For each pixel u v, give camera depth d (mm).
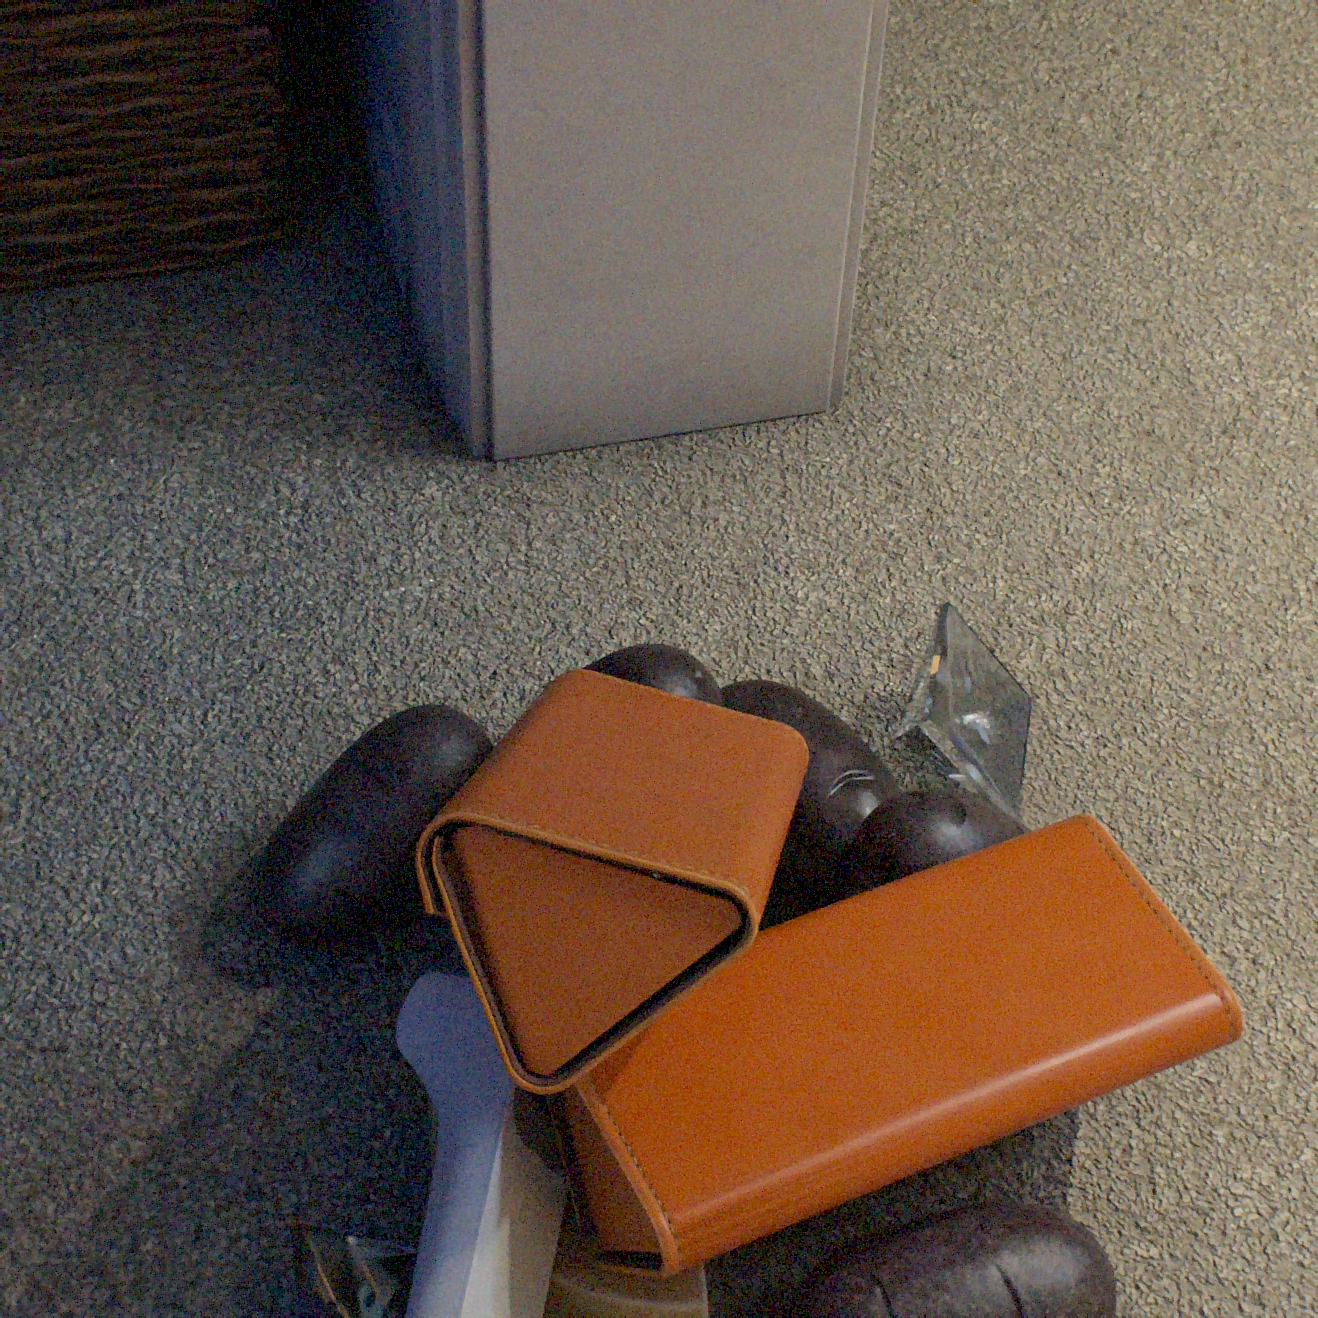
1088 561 898
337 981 772
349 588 877
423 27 831
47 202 947
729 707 792
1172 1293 716
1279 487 926
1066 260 1005
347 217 1006
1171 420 947
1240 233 1018
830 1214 727
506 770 640
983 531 906
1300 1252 726
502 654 860
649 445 929
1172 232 1018
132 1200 723
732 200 860
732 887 597
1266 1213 733
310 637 862
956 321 979
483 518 901
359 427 929
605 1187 663
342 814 752
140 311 965
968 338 973
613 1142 639
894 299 986
